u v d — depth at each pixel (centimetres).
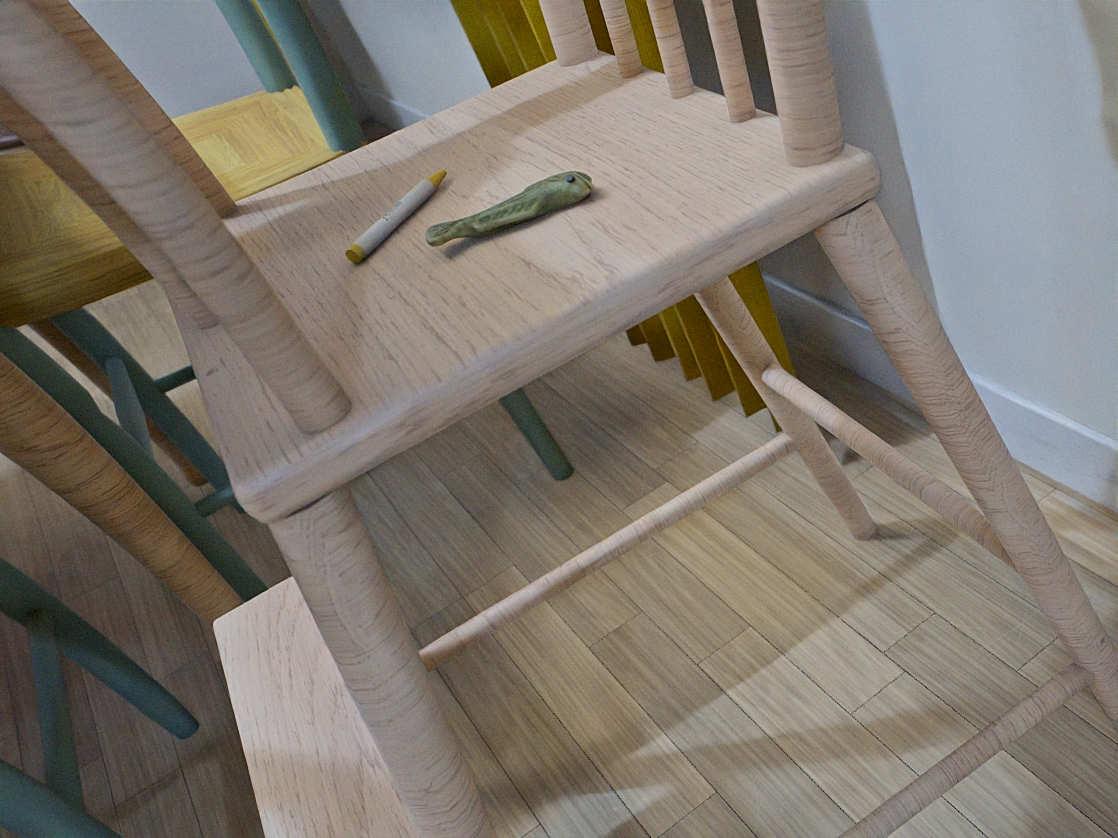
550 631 117.6
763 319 111.5
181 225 35.1
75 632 107.0
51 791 80.0
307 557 42.6
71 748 89.0
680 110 57.7
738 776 97.3
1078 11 76.6
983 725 95.1
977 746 71.2
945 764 70.6
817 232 50.1
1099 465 107.5
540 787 101.9
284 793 62.9
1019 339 107.6
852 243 50.0
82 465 91.1
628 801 98.2
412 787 49.3
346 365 44.8
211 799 111.0
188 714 118.6
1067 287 96.7
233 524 149.5
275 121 119.1
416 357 43.7
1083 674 73.7
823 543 117.7
